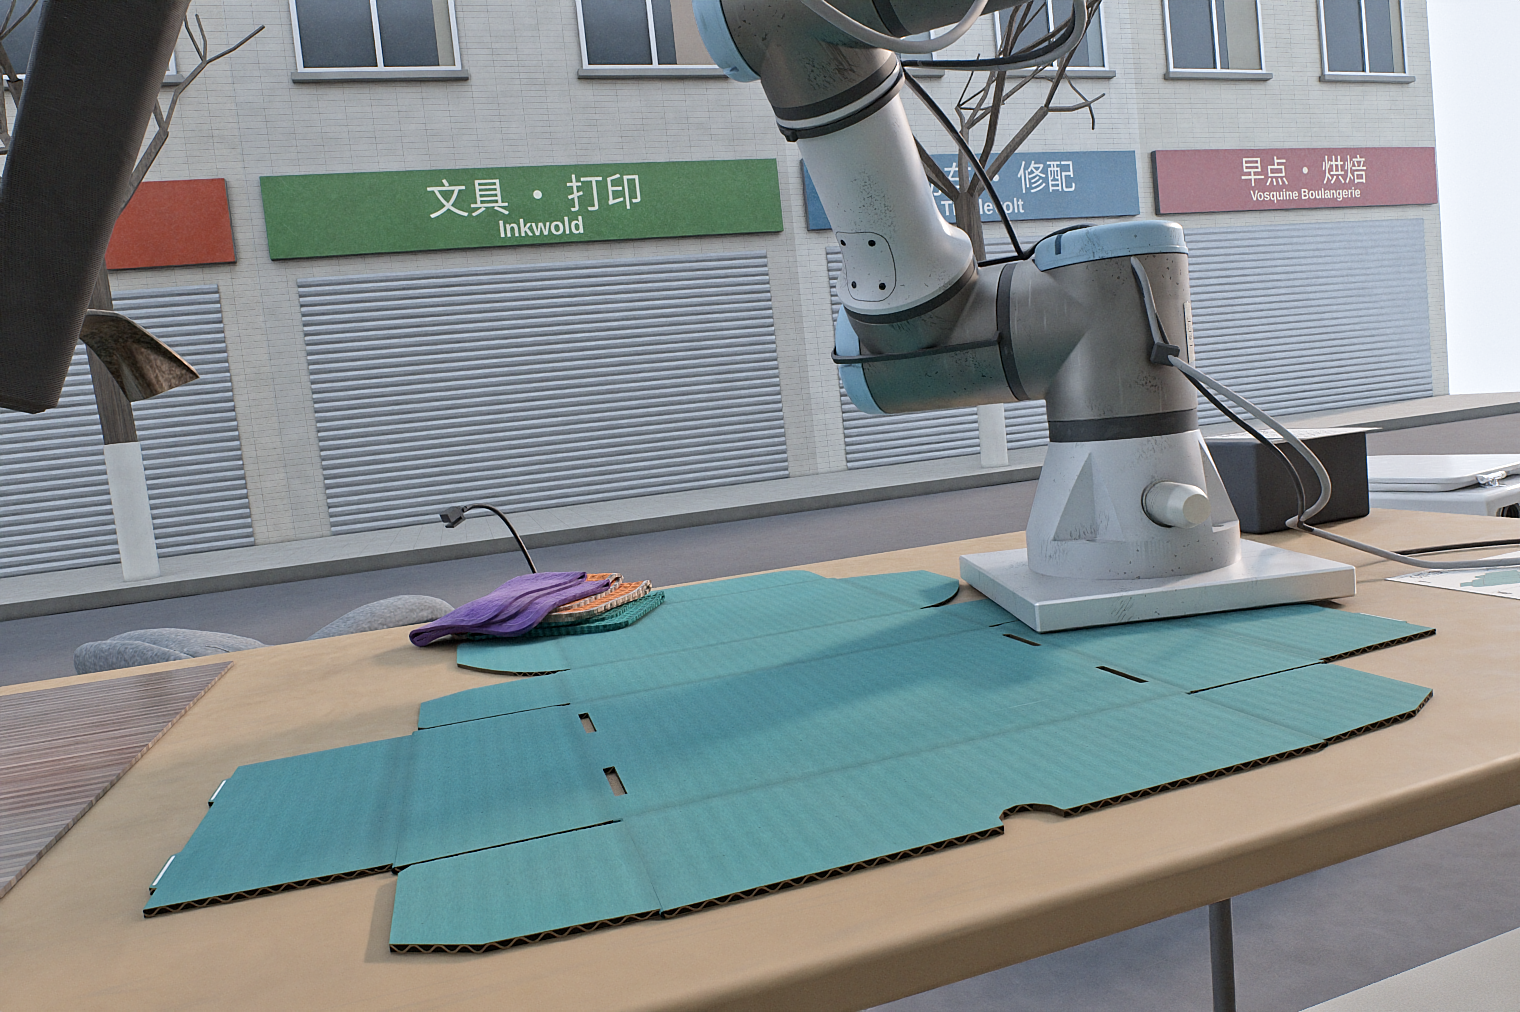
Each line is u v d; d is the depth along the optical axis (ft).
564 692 1.706
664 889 0.945
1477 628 1.525
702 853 1.014
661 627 2.158
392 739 1.528
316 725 1.686
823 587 2.430
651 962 0.835
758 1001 0.794
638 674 1.773
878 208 1.872
